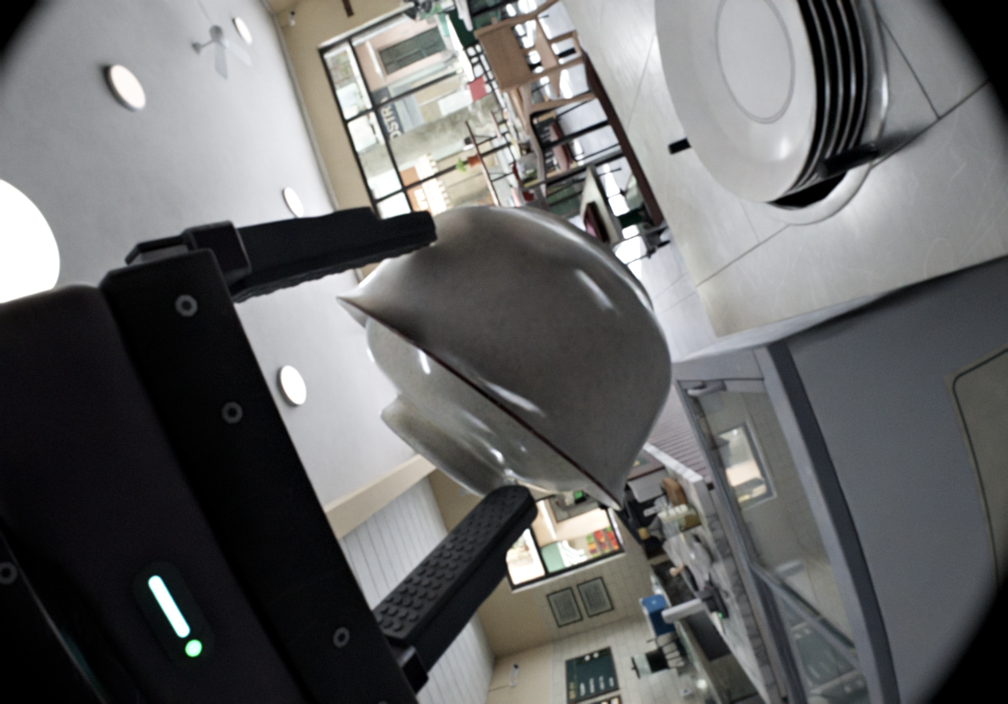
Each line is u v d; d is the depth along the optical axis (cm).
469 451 18.1
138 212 250.2
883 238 33.7
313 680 8.9
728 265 63.4
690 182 64.5
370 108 621.9
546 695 439.9
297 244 11.9
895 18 24.3
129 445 7.3
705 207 63.0
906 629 60.0
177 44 350.4
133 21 296.2
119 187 240.7
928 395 62.1
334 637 9.5
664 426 237.4
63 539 6.3
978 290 61.9
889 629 60.4
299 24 637.5
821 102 34.9
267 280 11.2
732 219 57.0
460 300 15.4
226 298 9.1
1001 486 59.4
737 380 81.8
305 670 8.9
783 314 53.5
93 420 7.0
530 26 495.8
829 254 41.2
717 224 61.5
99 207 221.8
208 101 374.0
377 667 10.1
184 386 8.2
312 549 9.5
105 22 263.5
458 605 13.8
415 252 17.4
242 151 407.1
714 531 126.4
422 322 15.2
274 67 574.6
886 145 29.9
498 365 14.6
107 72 253.8
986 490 59.7
